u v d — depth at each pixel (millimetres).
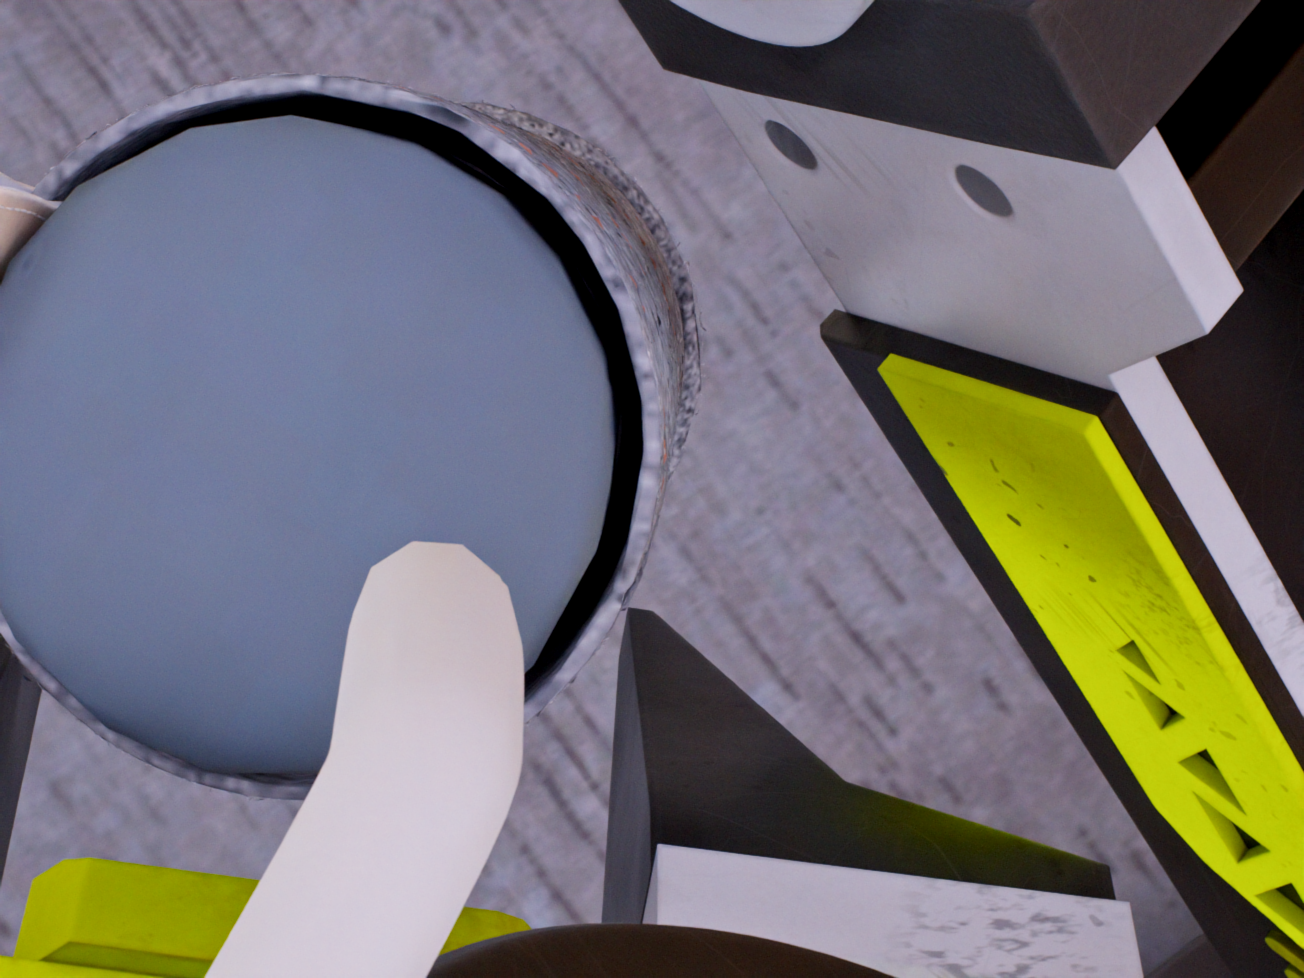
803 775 277
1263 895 343
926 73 261
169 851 575
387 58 617
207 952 219
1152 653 312
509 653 111
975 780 589
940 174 277
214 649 243
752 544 598
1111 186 257
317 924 100
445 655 107
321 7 618
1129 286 269
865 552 599
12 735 287
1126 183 256
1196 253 262
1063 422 286
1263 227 268
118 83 611
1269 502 348
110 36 614
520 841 580
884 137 279
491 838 104
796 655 593
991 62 252
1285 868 330
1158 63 252
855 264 303
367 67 616
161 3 616
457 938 224
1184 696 314
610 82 619
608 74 619
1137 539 293
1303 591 355
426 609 111
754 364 606
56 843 574
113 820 576
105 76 611
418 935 101
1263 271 338
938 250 289
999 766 590
